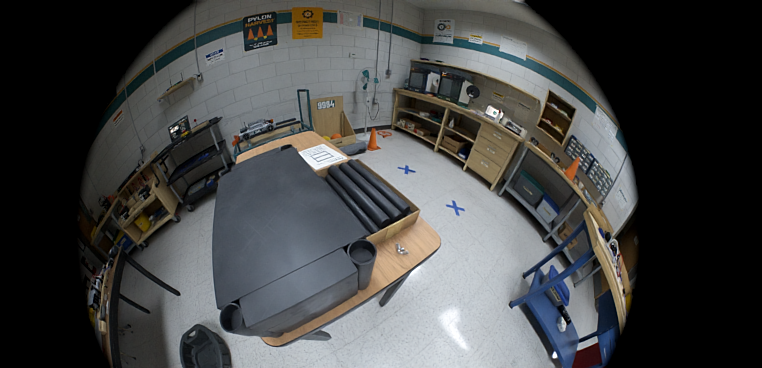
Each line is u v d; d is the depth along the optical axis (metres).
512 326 0.797
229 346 0.719
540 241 1.318
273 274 0.191
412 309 0.963
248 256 0.204
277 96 1.589
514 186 1.587
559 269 1.040
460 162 2.294
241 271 0.189
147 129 0.587
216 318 0.817
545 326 0.574
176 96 0.671
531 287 0.809
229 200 0.279
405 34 1.433
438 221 1.438
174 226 1.319
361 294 0.312
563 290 0.575
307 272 0.196
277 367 0.701
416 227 0.420
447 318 0.911
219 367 0.515
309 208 0.264
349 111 2.339
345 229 0.238
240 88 1.213
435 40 1.404
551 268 0.713
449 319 0.906
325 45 1.290
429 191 1.714
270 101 1.589
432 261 1.182
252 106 1.495
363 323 0.911
